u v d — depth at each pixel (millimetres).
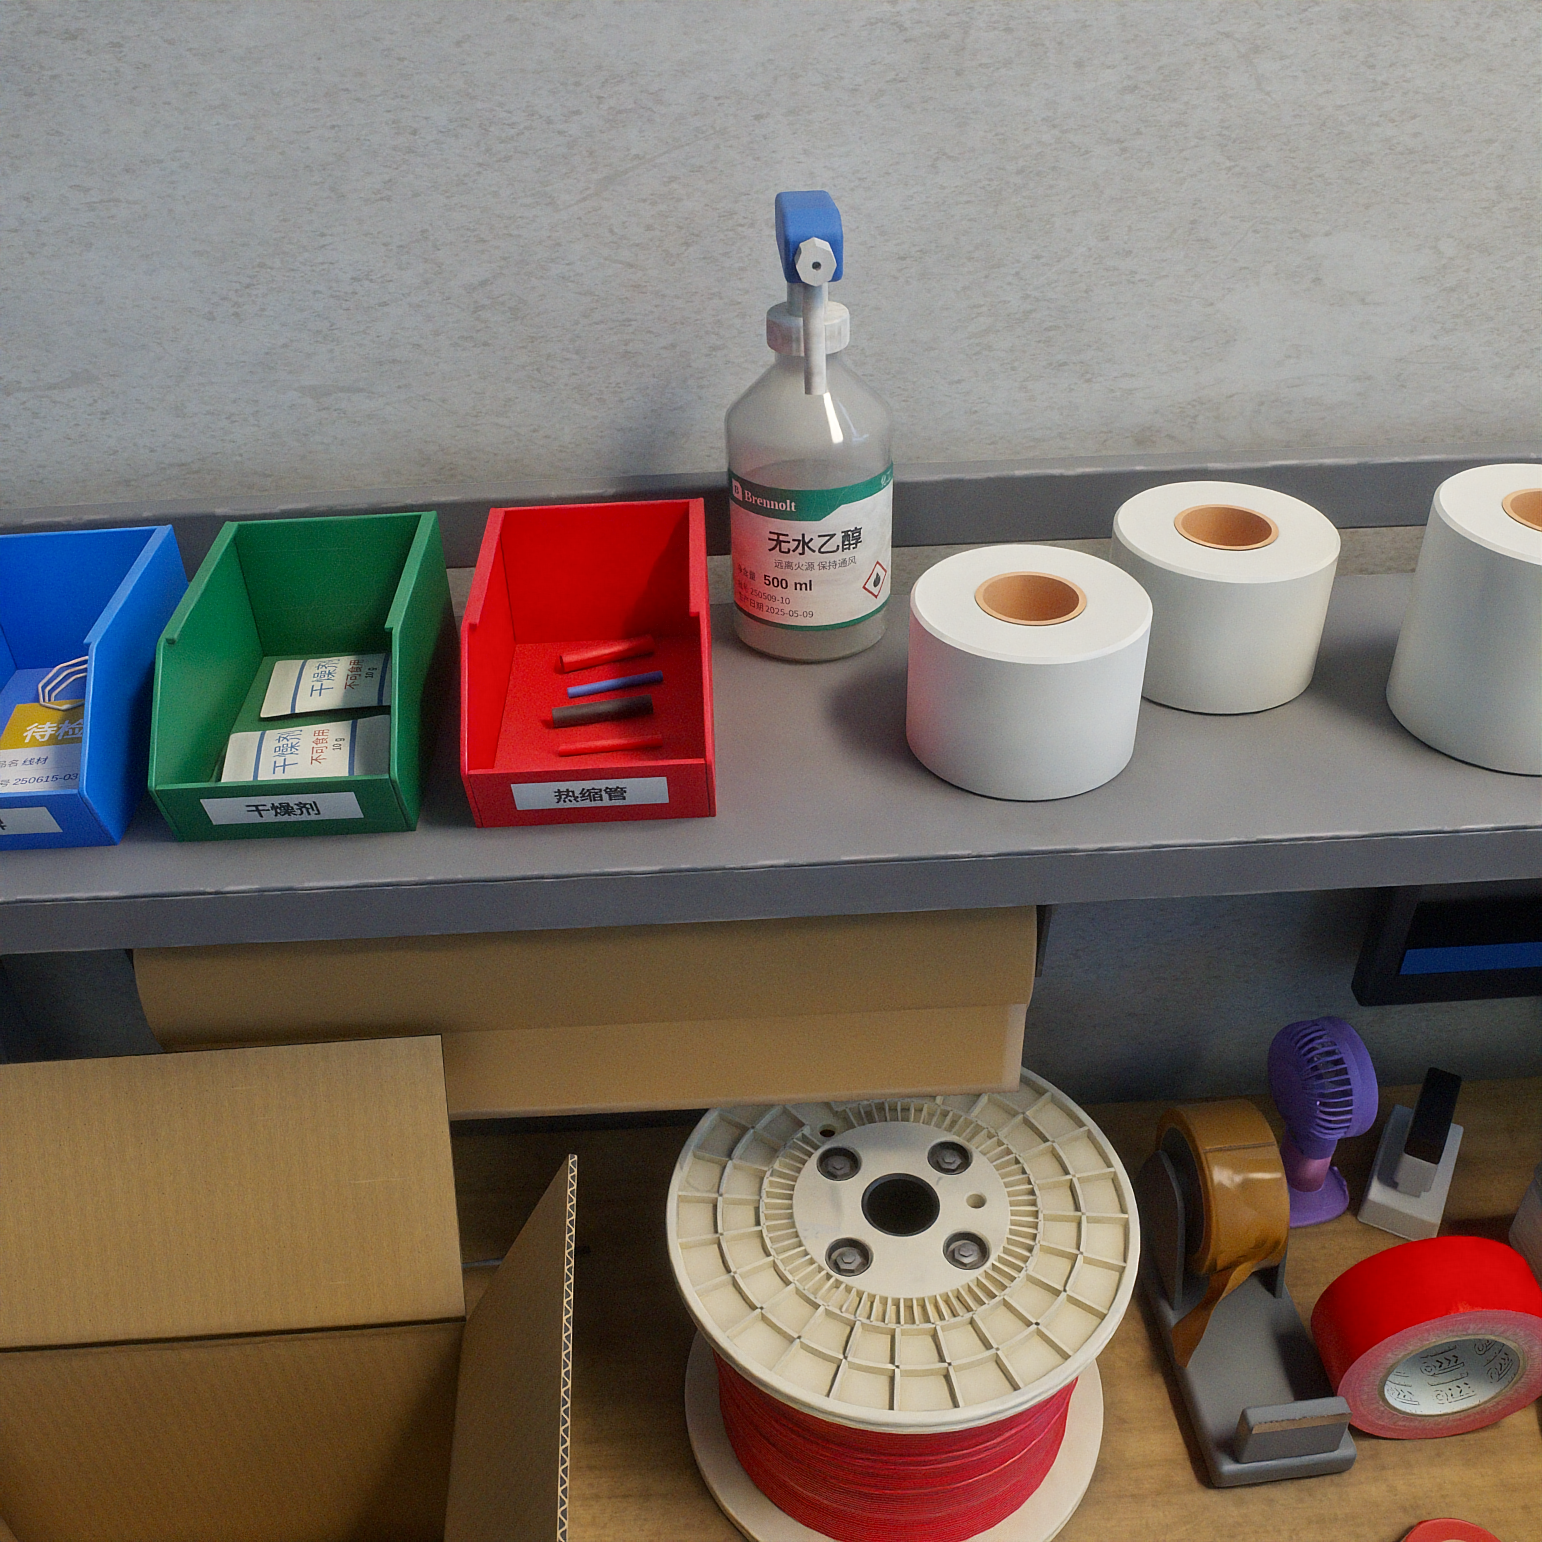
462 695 590
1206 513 679
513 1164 1036
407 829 611
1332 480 746
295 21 653
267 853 603
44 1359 690
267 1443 743
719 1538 815
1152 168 706
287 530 688
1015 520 753
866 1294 736
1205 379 770
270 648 724
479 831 611
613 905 598
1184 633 644
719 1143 825
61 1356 689
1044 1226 772
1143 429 785
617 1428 871
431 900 593
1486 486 620
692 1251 767
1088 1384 871
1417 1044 1074
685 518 693
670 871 589
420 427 769
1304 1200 970
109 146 680
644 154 694
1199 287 741
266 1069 683
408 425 768
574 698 686
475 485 746
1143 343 757
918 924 682
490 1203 1009
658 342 747
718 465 788
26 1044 964
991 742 601
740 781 634
